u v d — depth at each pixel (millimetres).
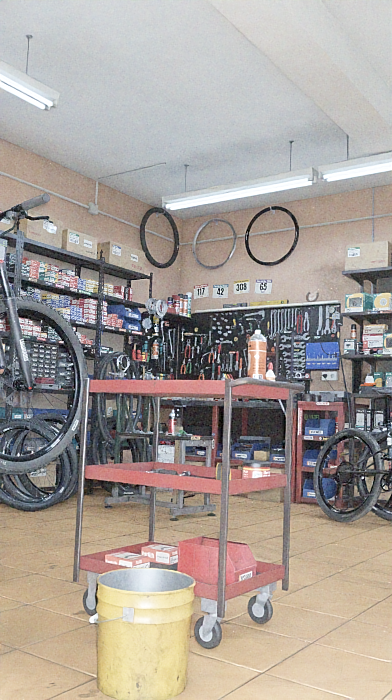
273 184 5483
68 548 3560
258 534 4210
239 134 5306
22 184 5743
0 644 2082
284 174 5337
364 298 6054
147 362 6531
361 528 4605
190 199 5949
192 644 2151
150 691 1711
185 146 5586
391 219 6246
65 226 6152
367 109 4241
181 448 4716
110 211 6667
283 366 6721
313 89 4012
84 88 4648
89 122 5194
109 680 1736
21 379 2734
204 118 5044
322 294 6575
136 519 4620
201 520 4681
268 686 1838
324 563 3438
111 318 6220
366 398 5946
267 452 6097
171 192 6762
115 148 5687
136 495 5308
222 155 5748
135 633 1715
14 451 5048
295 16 3302
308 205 6767
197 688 1806
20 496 4898
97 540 3814
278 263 6860
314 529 4486
